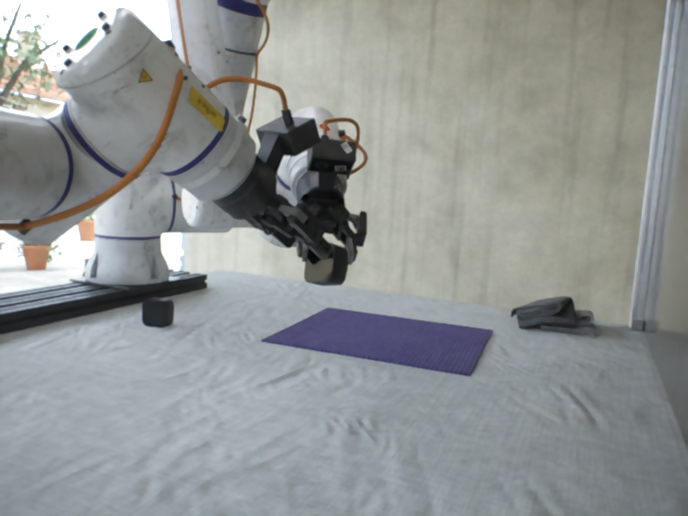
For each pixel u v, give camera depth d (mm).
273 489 581
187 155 570
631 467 675
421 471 636
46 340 1037
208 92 580
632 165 3700
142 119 533
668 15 1342
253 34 1267
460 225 4152
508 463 667
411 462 655
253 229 4808
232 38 1248
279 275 4753
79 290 1292
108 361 942
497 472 644
